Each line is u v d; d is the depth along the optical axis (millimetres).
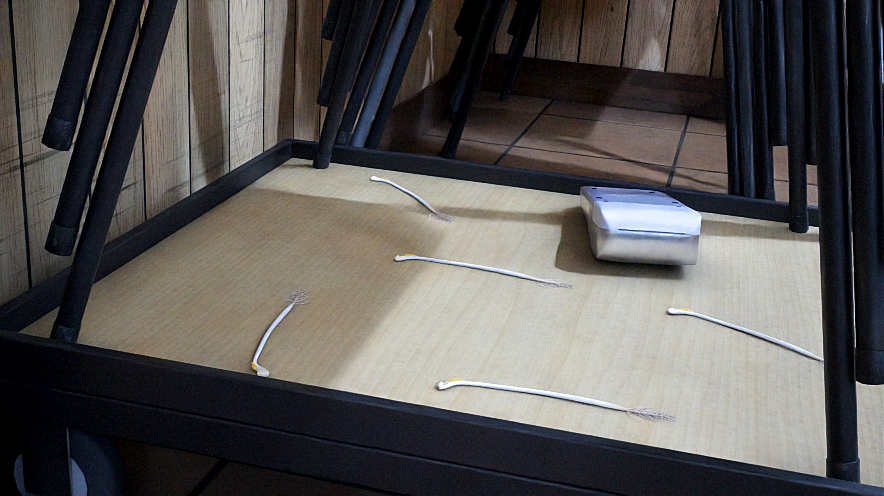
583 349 836
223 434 726
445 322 867
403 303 898
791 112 1091
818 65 620
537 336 853
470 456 684
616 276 989
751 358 840
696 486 652
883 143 615
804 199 1129
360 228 1069
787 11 1049
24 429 807
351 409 695
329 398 697
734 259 1053
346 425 700
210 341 807
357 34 1173
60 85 711
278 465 723
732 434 724
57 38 932
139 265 941
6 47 869
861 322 630
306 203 1133
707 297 954
